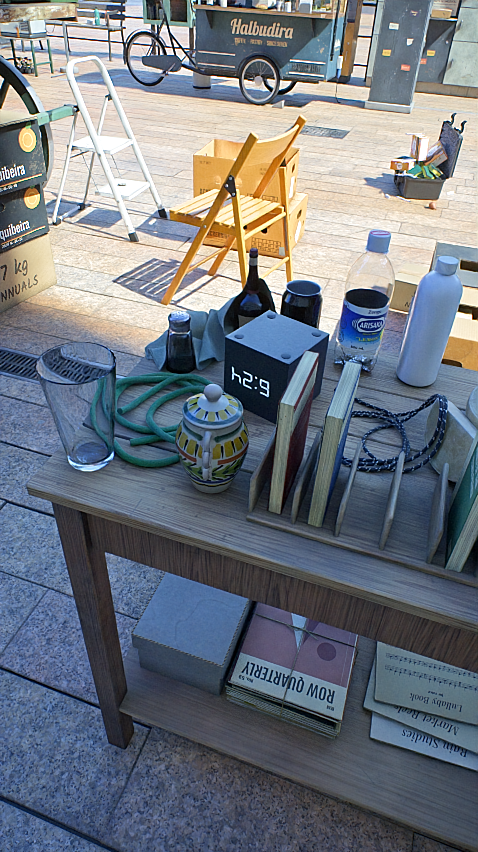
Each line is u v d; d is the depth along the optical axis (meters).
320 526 0.650
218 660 1.009
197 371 0.904
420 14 6.210
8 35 7.455
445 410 0.731
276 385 0.769
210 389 0.622
